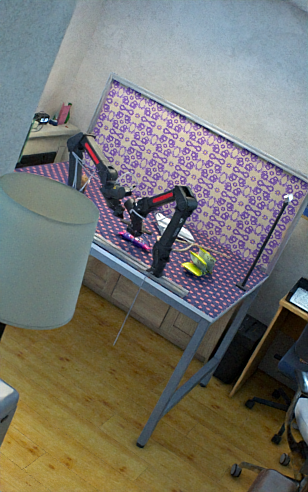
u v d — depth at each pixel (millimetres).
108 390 3730
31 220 1495
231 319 4309
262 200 3835
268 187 3806
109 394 3700
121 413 3590
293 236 4395
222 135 3836
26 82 1766
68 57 4651
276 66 4241
